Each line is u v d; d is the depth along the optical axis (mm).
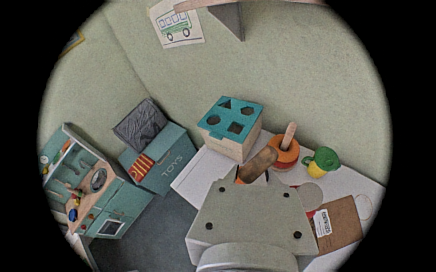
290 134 328
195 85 609
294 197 119
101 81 725
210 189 140
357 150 311
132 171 888
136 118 890
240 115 403
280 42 263
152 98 1108
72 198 667
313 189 205
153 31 462
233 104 438
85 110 709
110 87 796
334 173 361
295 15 194
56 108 534
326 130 355
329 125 336
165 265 838
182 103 833
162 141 1027
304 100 340
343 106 268
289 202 113
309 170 374
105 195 759
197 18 325
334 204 307
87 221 667
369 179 307
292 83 328
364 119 241
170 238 972
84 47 529
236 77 435
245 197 126
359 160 325
